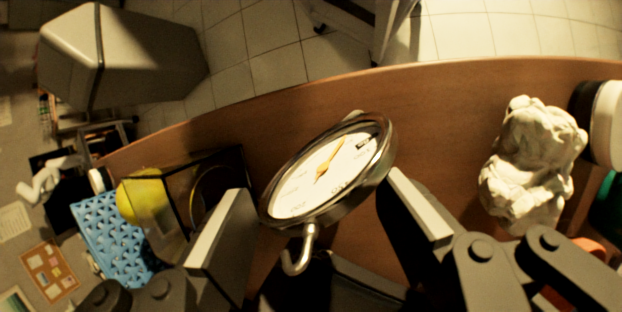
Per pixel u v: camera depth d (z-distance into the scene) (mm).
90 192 971
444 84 102
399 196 50
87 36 338
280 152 144
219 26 886
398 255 53
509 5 495
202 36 929
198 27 921
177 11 930
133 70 544
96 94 478
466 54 633
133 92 661
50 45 219
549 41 464
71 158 728
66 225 773
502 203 69
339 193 52
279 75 876
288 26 801
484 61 90
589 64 56
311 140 122
